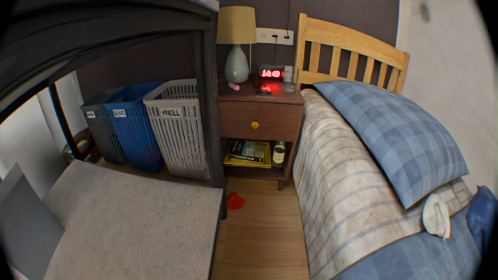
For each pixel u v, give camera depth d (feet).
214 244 1.546
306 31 2.431
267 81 2.557
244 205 2.754
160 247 1.354
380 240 0.651
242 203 2.731
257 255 2.028
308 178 1.868
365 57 2.565
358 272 0.561
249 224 2.453
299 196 2.201
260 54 2.907
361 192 0.985
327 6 2.221
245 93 2.067
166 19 0.503
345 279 0.606
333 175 1.279
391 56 2.250
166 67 3.154
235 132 2.292
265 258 1.986
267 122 2.165
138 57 3.027
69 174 1.873
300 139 2.330
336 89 1.994
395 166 0.851
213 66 1.344
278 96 2.008
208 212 1.779
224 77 2.741
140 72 3.223
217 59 3.025
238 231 2.350
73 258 0.832
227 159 3.069
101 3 0.203
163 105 2.312
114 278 0.919
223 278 1.740
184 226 1.602
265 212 2.634
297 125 2.142
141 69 3.184
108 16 0.228
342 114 1.795
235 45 2.247
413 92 2.163
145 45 2.882
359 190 1.006
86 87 3.461
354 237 0.798
